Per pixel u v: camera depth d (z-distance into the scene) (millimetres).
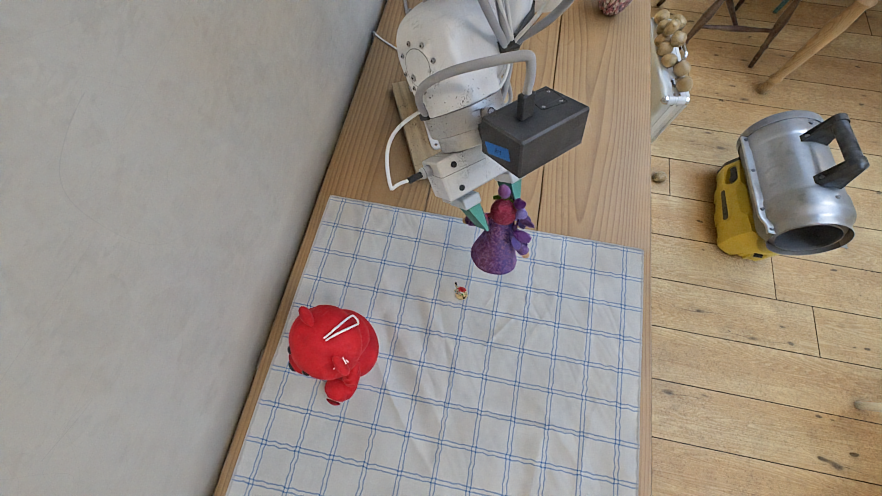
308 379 481
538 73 661
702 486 1101
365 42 700
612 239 548
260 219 459
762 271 1333
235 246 420
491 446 453
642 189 577
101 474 300
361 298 518
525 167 246
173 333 350
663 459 1126
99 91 245
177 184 322
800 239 1170
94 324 271
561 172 589
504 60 214
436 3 265
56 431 258
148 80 278
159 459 362
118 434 309
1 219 206
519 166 243
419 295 519
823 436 1146
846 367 1216
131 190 280
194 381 392
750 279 1323
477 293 520
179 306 351
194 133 331
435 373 483
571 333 500
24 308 225
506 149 245
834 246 1092
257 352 512
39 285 231
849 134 1020
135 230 290
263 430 460
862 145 1519
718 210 1362
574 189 578
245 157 408
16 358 225
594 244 545
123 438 315
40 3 205
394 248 544
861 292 1304
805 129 1155
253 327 490
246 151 408
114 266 278
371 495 435
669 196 1442
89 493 292
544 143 241
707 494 1094
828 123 1079
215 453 456
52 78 217
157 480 365
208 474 449
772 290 1308
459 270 532
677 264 1344
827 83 1634
